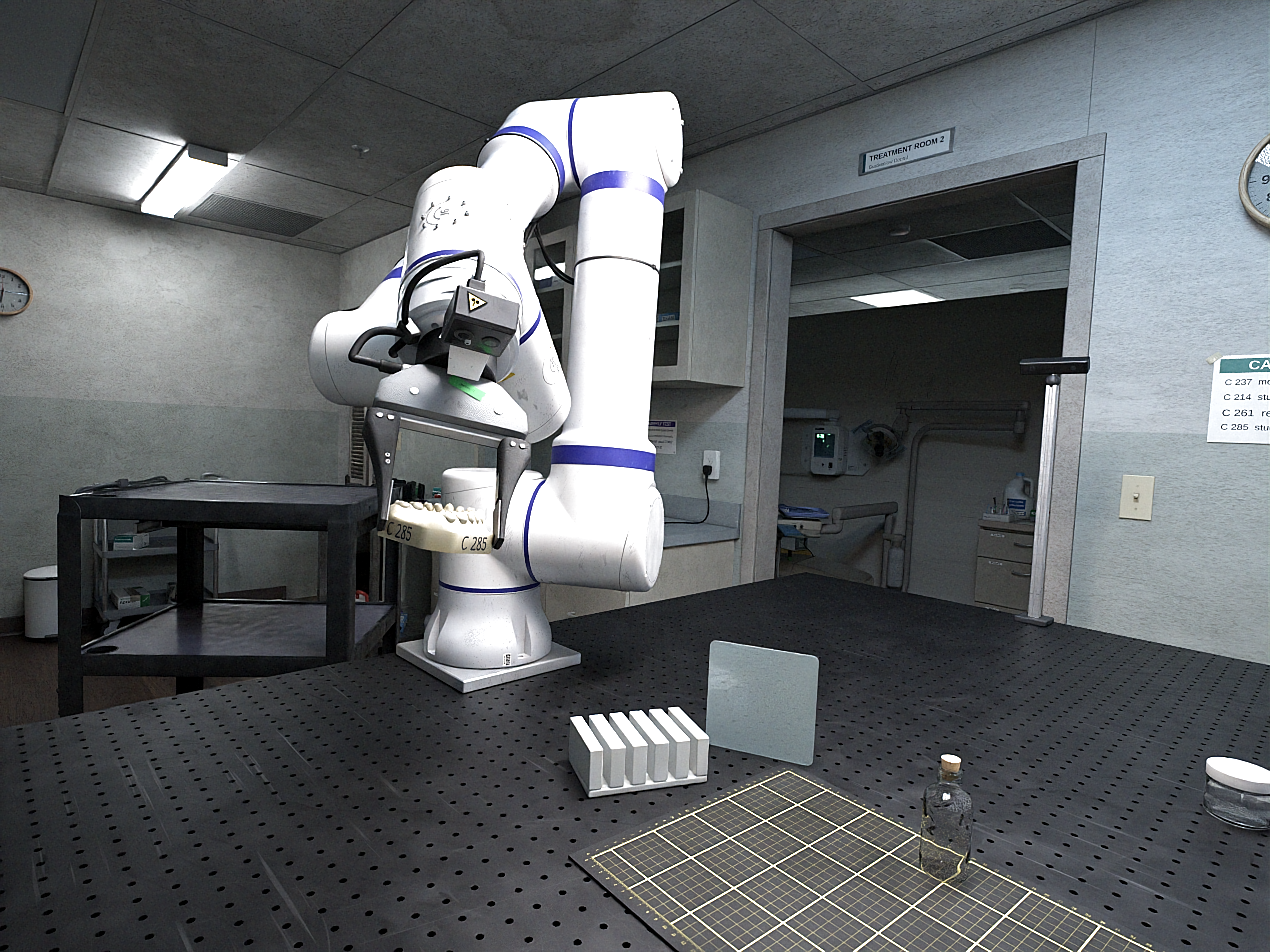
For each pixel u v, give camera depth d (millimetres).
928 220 3645
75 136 3000
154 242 4188
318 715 875
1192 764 840
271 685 966
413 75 2350
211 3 1986
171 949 484
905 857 622
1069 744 882
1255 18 1644
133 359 4161
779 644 1258
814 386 5141
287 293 4713
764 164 2670
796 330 5248
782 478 5356
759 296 2678
